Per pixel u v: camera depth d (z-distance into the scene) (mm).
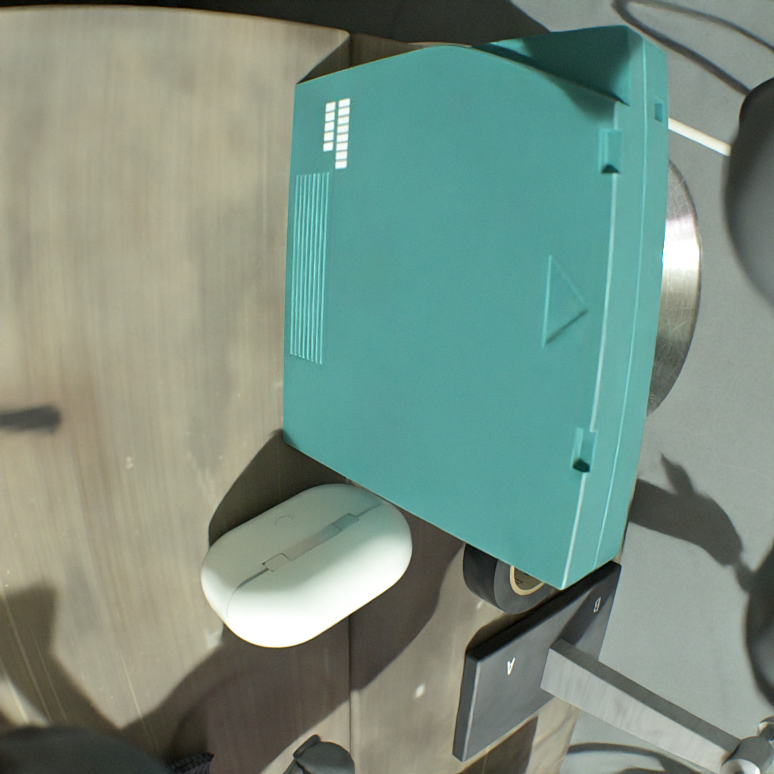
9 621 141
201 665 186
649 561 366
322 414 168
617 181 93
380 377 147
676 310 285
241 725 202
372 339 147
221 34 143
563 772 445
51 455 142
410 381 138
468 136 115
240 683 198
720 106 276
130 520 161
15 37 109
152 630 172
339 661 227
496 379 119
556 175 101
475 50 110
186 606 178
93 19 120
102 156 133
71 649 155
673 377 280
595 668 292
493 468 122
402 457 144
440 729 288
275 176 165
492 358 119
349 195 147
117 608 163
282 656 207
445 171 122
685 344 284
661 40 291
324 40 163
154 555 168
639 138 95
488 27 388
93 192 135
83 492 150
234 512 182
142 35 130
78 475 148
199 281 159
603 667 293
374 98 135
